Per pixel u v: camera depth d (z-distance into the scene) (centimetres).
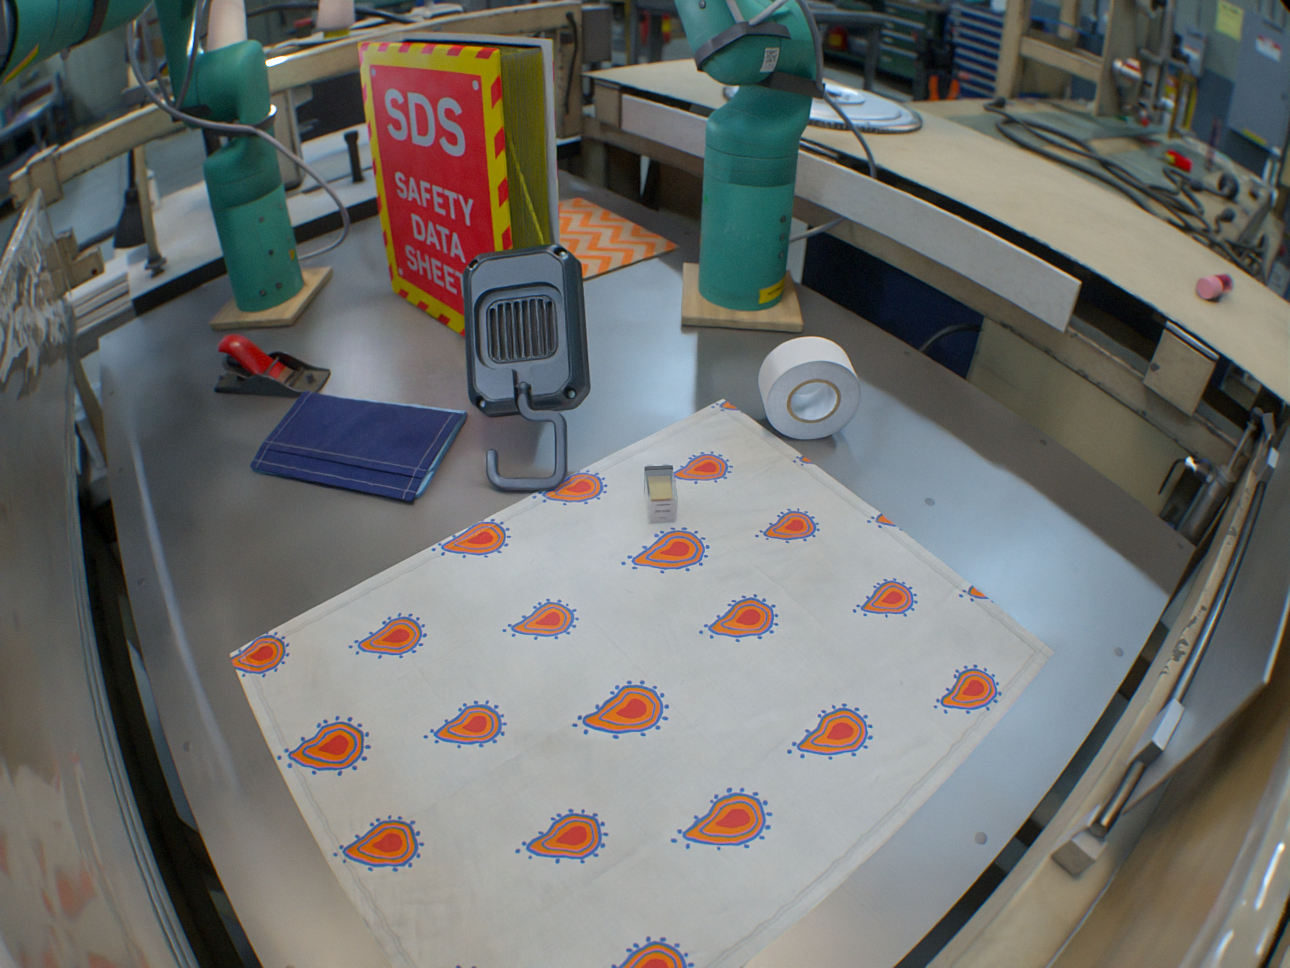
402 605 49.0
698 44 56.8
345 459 58.4
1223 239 75.1
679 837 37.7
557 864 36.4
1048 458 60.9
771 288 73.5
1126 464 61.7
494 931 33.3
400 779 39.6
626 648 47.0
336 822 37.2
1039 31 135.0
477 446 61.1
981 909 28.1
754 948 32.7
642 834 37.8
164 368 71.8
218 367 71.2
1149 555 52.1
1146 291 53.1
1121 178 94.4
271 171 68.1
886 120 81.7
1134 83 108.9
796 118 61.3
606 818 38.5
